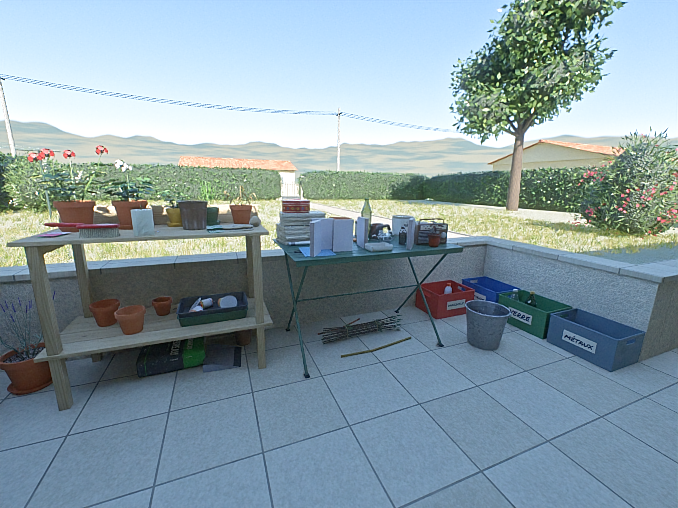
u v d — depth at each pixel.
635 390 1.687
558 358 1.992
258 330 1.769
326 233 1.803
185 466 1.194
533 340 2.222
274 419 1.439
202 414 1.463
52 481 1.126
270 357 1.951
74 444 1.285
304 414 1.473
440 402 1.570
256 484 1.127
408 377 1.770
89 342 1.532
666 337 2.043
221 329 1.690
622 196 6.448
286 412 1.484
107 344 1.516
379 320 2.284
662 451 1.297
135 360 1.895
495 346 2.070
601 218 7.218
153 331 1.655
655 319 1.926
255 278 1.699
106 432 1.349
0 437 1.314
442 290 2.892
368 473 1.177
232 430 1.371
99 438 1.317
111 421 1.411
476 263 3.025
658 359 1.999
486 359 1.967
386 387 1.679
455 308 2.597
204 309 1.869
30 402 1.524
